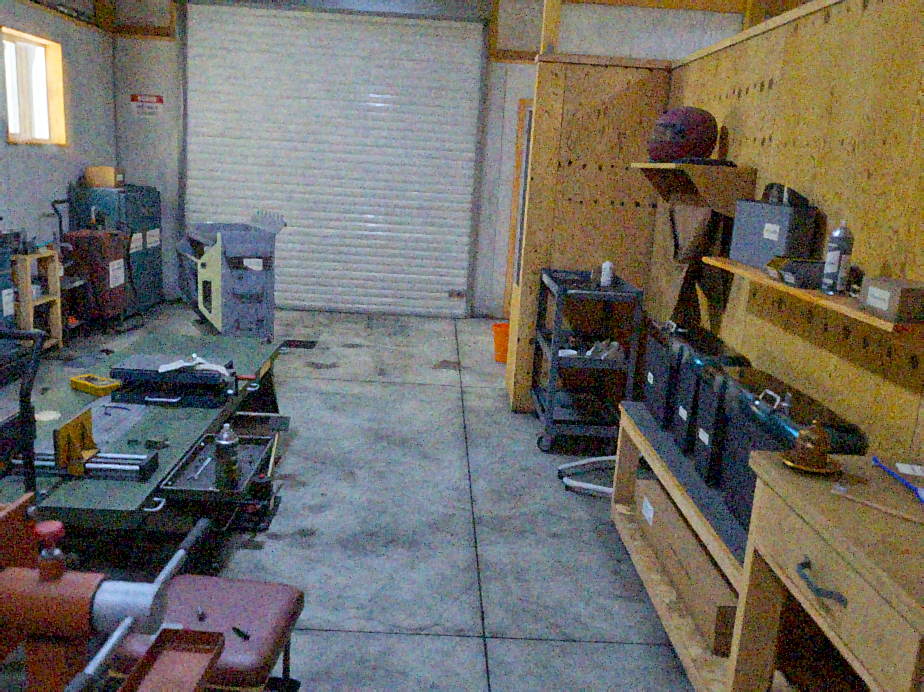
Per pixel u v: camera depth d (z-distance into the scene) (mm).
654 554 3027
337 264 7817
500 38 7613
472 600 2819
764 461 1755
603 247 4777
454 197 7697
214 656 1409
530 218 4731
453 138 7591
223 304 4717
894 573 1278
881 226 2325
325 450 4169
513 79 7520
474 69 7462
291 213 7706
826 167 2675
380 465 4010
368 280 7851
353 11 7110
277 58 7412
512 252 7868
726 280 3534
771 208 2811
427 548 3178
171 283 7901
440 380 5642
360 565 3014
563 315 4866
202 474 2490
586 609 2805
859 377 2400
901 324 1882
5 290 4966
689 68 4235
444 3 7020
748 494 2183
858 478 1687
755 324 3192
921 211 2137
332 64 7437
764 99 3223
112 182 6780
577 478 3996
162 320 7037
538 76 4552
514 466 4105
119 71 7448
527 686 2370
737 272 2857
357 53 7422
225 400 3101
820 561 1487
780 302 2973
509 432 4626
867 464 1776
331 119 7537
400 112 7533
